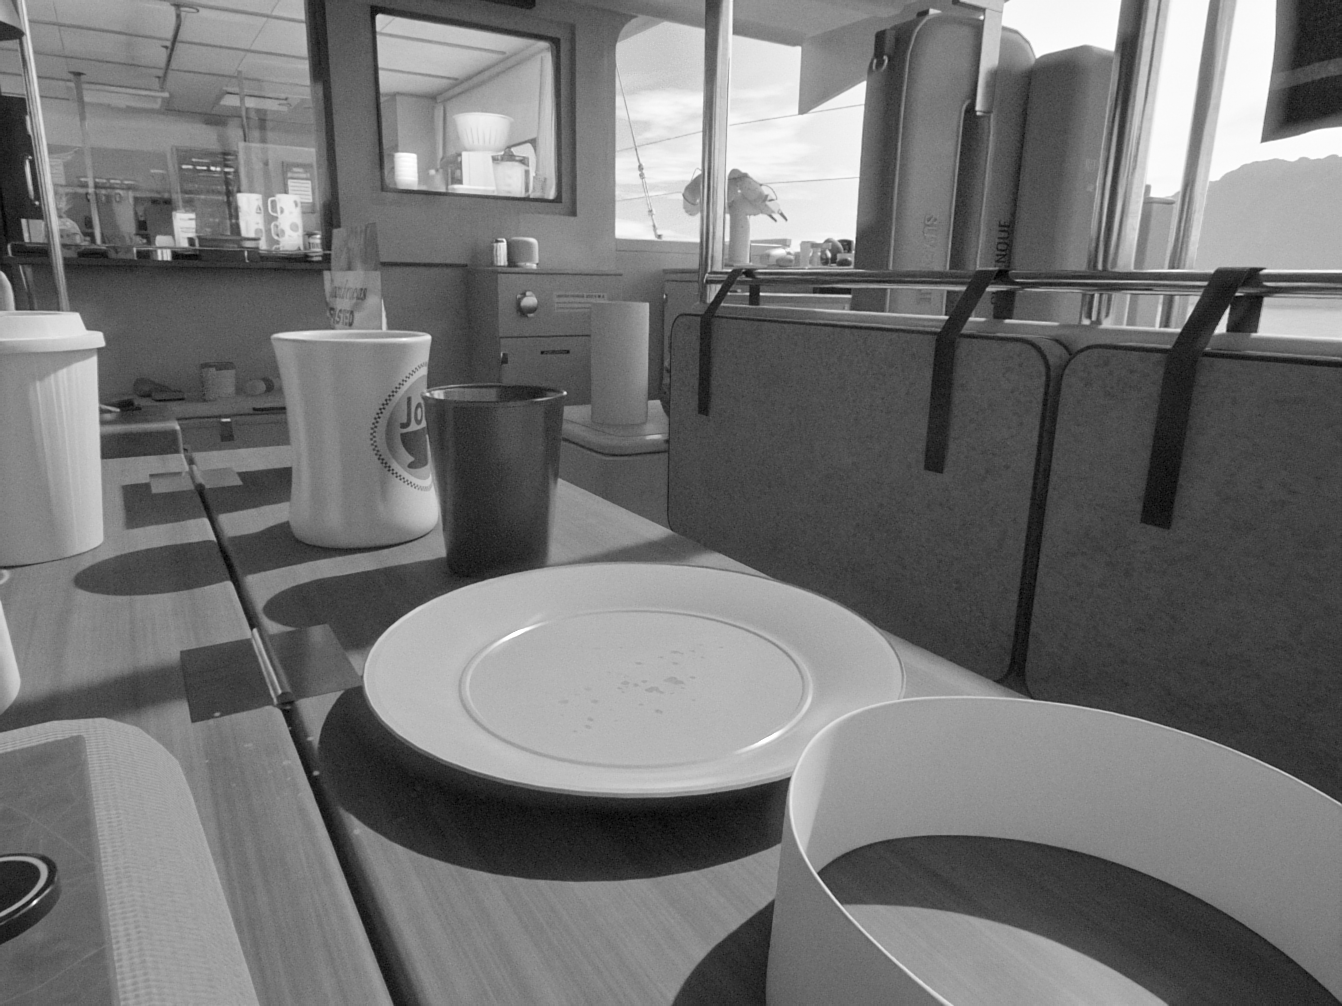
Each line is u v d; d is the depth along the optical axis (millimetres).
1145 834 231
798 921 170
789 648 359
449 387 478
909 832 247
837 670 331
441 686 316
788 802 188
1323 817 194
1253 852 211
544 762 269
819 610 376
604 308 1619
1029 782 242
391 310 3489
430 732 272
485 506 439
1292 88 709
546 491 455
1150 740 226
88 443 477
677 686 324
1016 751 240
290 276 3267
